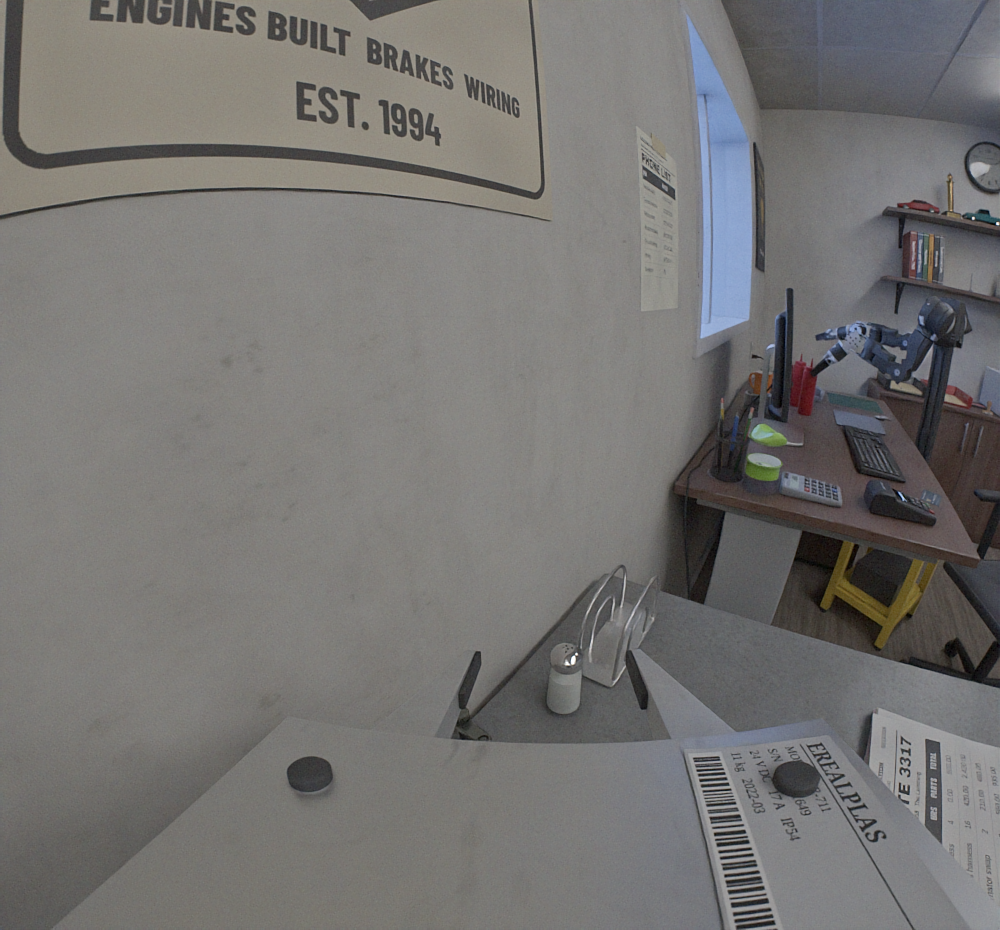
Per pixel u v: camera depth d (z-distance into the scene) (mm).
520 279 365
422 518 333
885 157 1539
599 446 574
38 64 76
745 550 908
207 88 137
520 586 481
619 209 495
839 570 1347
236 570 219
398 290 267
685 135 682
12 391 115
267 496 227
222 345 189
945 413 1564
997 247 1281
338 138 201
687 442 1029
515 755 54
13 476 121
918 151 1386
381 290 257
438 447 330
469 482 369
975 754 234
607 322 522
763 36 1122
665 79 567
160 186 141
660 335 703
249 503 219
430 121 244
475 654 152
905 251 1642
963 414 1493
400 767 51
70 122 98
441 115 250
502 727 420
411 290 276
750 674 442
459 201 285
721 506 911
